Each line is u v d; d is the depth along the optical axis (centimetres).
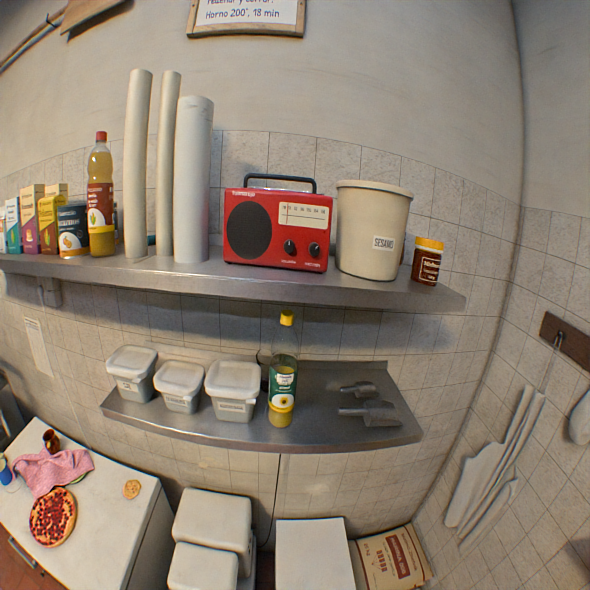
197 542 69.8
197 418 53.6
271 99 58.1
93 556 41.9
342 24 51.9
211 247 64.4
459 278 73.4
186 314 73.4
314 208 43.8
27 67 41.1
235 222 45.1
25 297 69.2
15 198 38.0
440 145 61.5
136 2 44.6
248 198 43.8
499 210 66.9
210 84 56.0
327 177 64.2
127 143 39.6
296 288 40.8
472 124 59.0
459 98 56.9
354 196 44.7
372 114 59.5
